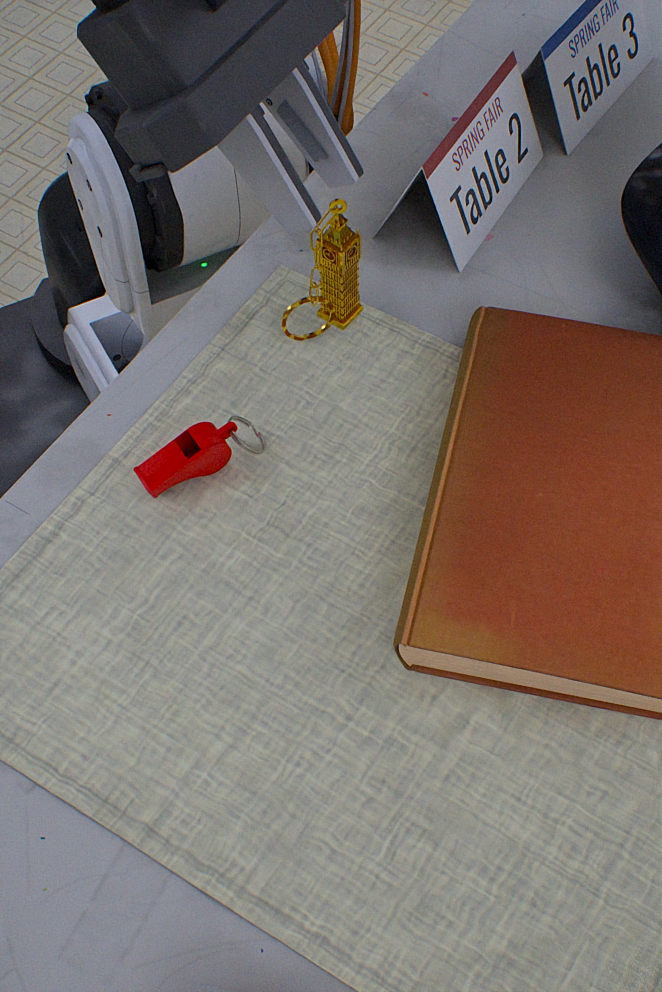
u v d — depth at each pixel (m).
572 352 0.740
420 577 0.659
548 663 0.631
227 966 0.579
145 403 0.754
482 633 0.640
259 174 0.598
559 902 0.594
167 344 0.779
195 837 0.610
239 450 0.735
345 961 0.579
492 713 0.646
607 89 0.893
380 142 0.879
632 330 0.750
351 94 0.967
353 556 0.696
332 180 0.627
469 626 0.643
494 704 0.649
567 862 0.605
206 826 0.613
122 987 0.574
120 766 0.630
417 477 0.725
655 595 0.653
